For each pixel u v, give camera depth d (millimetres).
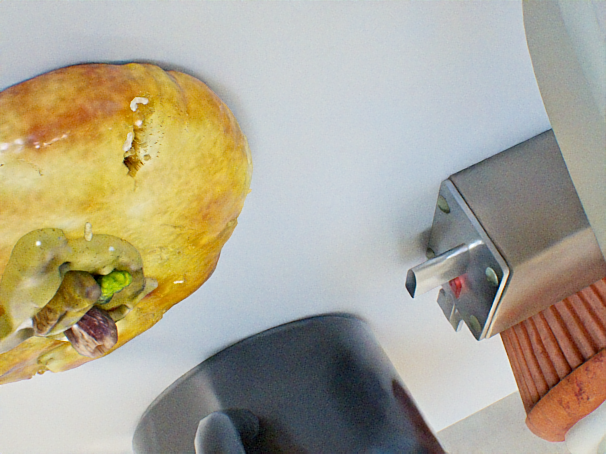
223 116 177
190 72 182
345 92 211
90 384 264
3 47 154
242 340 286
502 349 423
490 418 1174
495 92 241
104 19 160
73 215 165
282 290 273
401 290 313
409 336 352
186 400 281
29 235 165
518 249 254
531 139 269
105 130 160
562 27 114
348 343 293
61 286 173
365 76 209
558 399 330
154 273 193
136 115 164
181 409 282
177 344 269
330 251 268
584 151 109
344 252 272
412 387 404
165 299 206
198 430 244
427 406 439
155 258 189
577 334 330
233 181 185
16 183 159
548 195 261
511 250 254
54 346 199
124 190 168
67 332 184
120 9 160
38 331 179
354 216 258
